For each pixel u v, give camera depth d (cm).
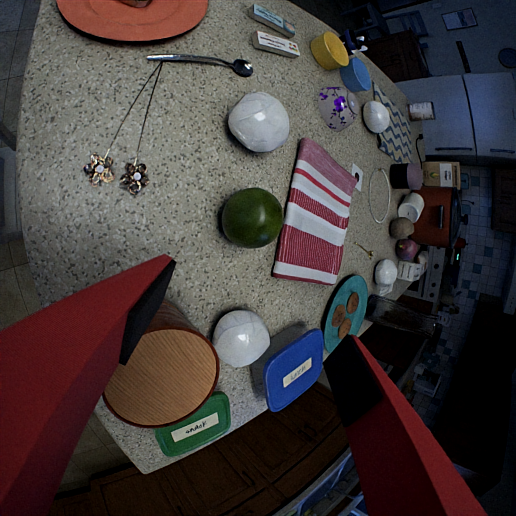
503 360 143.9
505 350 142.7
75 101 15.0
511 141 88.4
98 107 16.7
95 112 16.7
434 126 140.1
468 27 90.1
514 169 122.5
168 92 20.7
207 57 20.8
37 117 12.9
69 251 18.3
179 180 24.2
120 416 14.9
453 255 204.9
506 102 77.9
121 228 21.3
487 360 161.2
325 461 107.4
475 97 98.7
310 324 44.7
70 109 15.0
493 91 82.8
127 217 21.5
